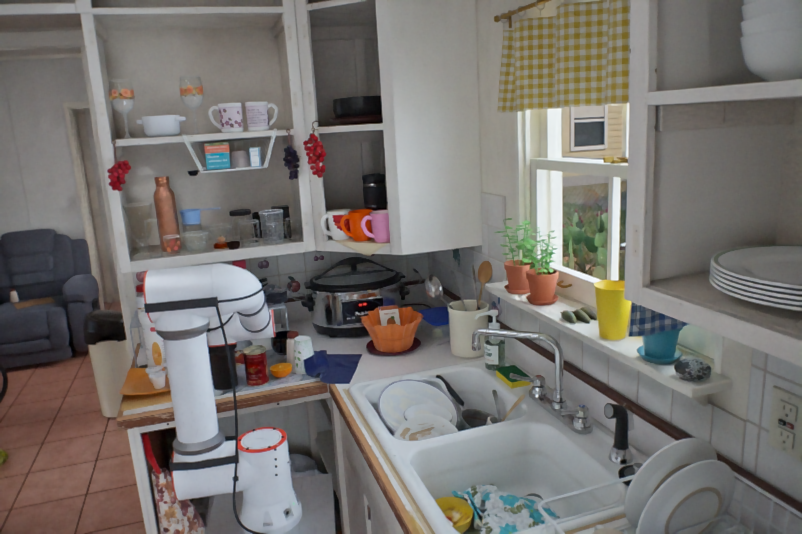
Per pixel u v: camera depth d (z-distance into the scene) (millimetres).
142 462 1795
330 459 2464
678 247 962
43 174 5234
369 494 1655
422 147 2008
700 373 1153
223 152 2078
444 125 2017
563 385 1706
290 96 2091
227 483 1360
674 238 956
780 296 737
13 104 5058
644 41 852
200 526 1940
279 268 2494
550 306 1674
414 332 2133
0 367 4128
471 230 2124
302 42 2047
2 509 2865
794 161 975
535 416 1596
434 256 2620
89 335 3657
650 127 876
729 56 922
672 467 1021
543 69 1598
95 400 4054
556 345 1564
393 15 1893
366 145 2495
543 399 1654
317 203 2167
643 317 1064
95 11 1848
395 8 1891
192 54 2235
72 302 4751
